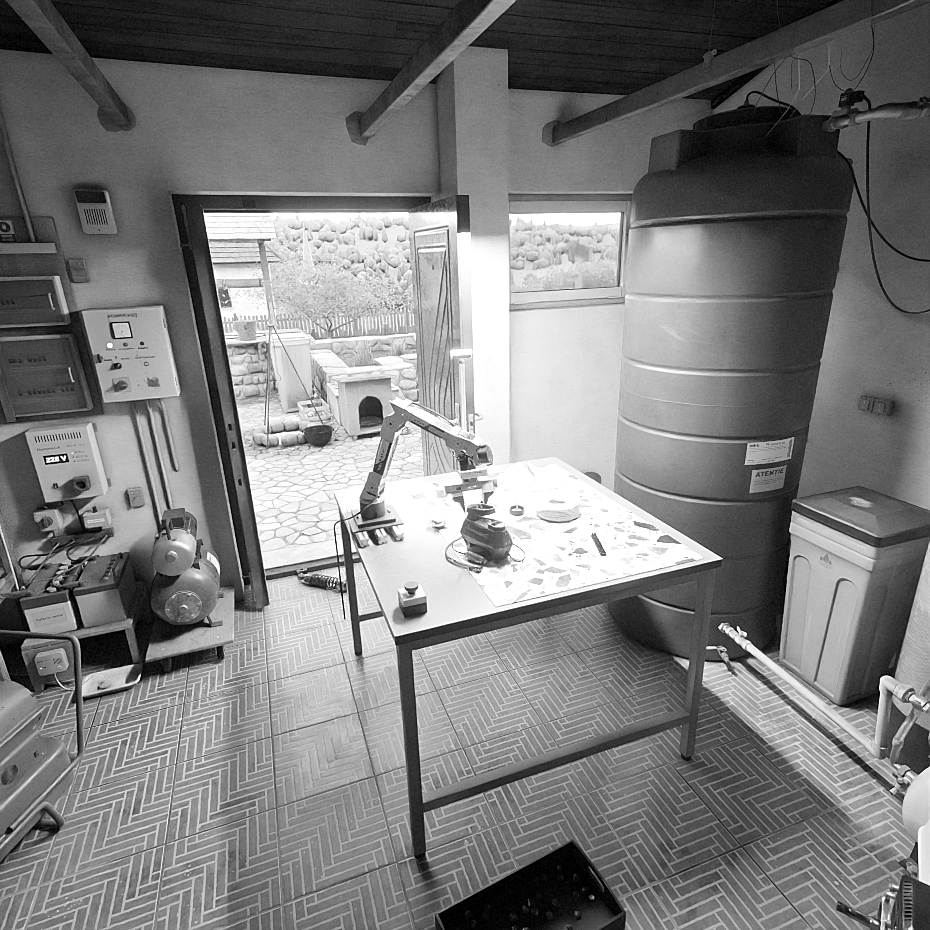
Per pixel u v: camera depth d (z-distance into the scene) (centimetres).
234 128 265.1
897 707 215.9
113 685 270.4
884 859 185.7
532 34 261.0
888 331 265.8
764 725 236.8
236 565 327.3
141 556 308.5
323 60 259.7
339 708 251.7
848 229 276.4
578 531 213.6
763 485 244.1
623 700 251.3
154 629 288.7
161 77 251.2
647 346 245.4
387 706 251.9
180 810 208.3
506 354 314.5
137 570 310.0
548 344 351.1
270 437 602.0
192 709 254.4
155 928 172.7
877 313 269.2
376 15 237.1
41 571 282.4
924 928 127.4
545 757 197.0
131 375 267.5
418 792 179.7
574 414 372.5
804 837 192.6
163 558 260.9
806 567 247.3
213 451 304.4
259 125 267.9
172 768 225.5
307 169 279.7
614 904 169.7
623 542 204.6
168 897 180.6
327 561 366.5
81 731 207.5
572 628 299.9
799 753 223.7
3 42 229.0
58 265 257.8
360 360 806.6
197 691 264.8
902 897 134.5
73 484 274.3
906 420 264.0
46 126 243.6
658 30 270.2
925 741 207.4
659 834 194.3
